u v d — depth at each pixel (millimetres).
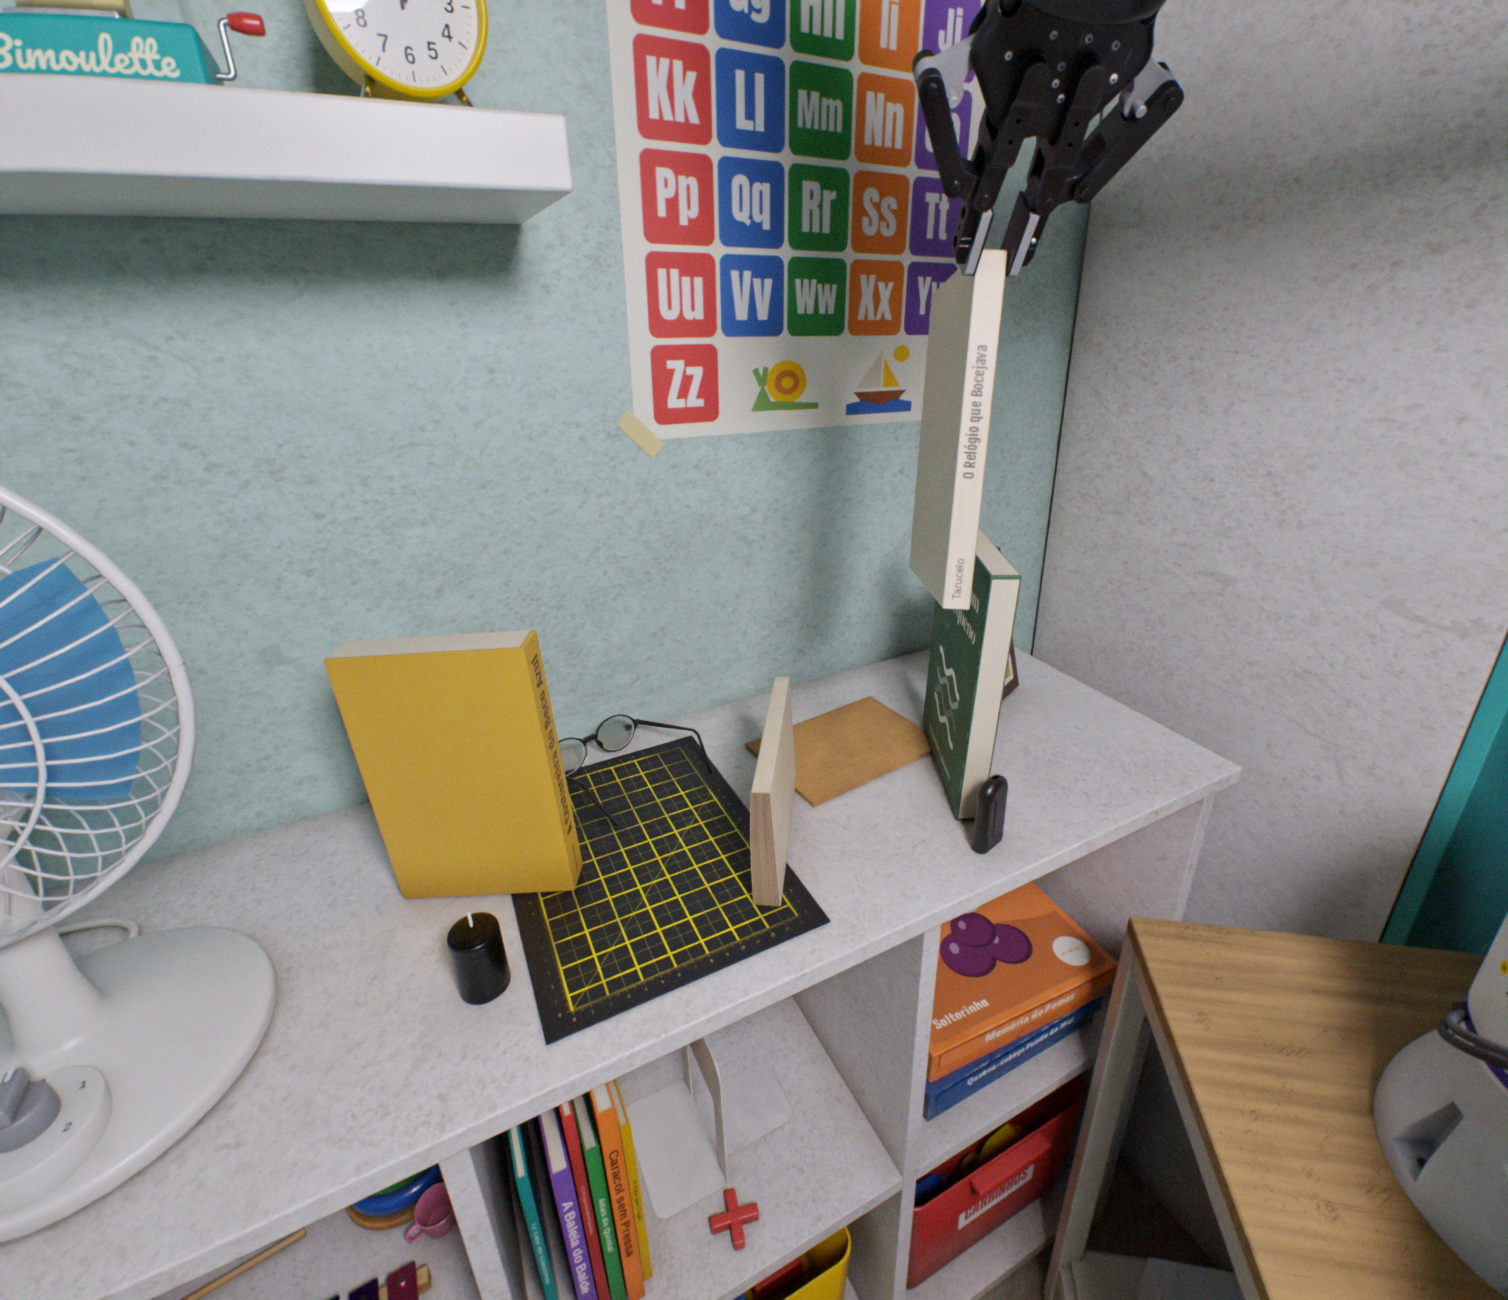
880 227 764
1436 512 630
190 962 508
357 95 538
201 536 586
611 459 719
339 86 531
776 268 728
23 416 515
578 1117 589
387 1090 448
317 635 651
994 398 915
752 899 582
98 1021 448
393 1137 422
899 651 989
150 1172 408
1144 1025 890
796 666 916
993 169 361
